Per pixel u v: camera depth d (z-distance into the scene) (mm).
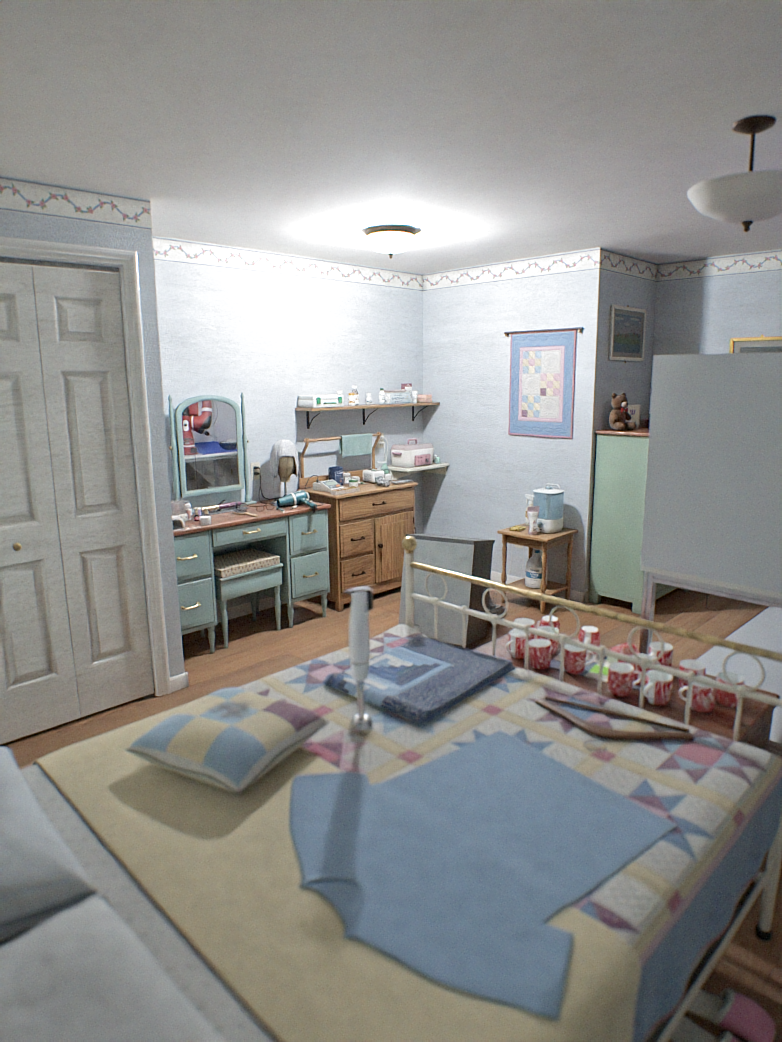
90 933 967
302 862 1317
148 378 3111
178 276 3885
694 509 2521
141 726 1848
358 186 2854
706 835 1395
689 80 1814
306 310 4556
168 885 1262
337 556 4499
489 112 2054
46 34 1526
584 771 1635
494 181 2794
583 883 1258
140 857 1339
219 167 2563
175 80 1796
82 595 3044
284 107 1999
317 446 4785
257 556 4142
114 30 1521
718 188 2066
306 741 1788
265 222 3489
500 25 1531
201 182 2755
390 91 1895
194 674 3614
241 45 1612
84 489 2989
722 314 4554
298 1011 1000
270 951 1110
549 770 1630
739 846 1510
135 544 3192
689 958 1358
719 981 1711
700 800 1499
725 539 2454
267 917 1184
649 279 4757
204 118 2071
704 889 1355
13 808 1263
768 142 2294
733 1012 1561
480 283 4914
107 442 3038
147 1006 857
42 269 2737
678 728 1805
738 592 2462
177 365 3959
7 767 1416
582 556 4656
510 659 2602
